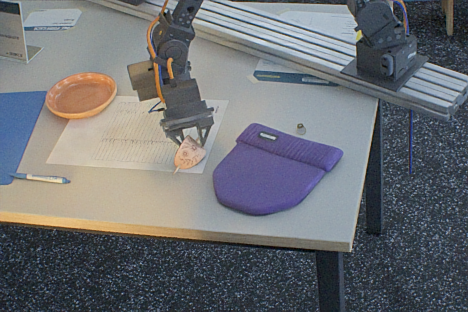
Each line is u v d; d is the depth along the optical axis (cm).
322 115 186.1
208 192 171.9
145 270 259.0
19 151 187.7
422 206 266.4
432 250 252.4
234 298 247.3
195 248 263.7
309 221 163.0
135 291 253.2
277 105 190.3
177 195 172.2
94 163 182.3
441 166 278.8
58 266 263.9
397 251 253.8
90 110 191.6
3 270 264.9
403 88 183.5
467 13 344.3
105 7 230.4
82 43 218.2
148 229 167.6
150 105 195.3
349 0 177.9
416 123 296.2
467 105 300.6
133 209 170.6
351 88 191.7
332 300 174.0
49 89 204.6
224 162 175.4
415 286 243.1
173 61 171.4
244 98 193.5
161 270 258.4
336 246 159.4
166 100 165.4
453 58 322.2
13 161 185.3
